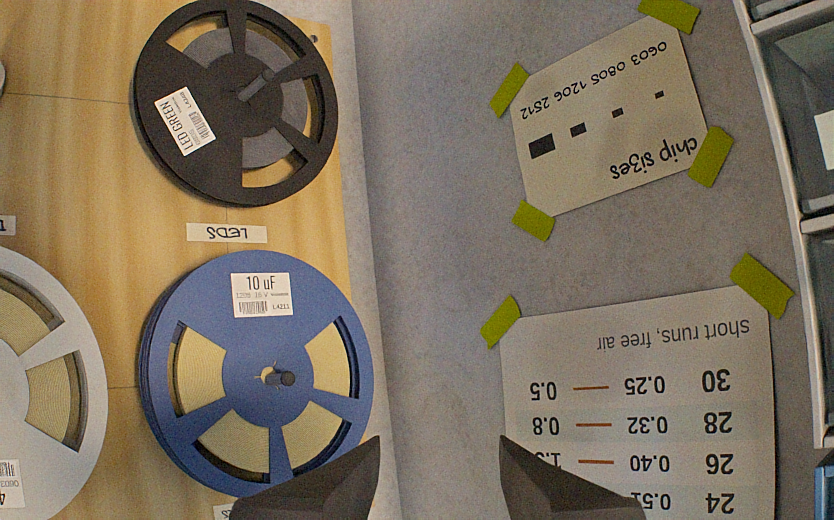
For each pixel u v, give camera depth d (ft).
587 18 1.414
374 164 2.012
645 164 1.301
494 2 1.638
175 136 1.471
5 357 1.079
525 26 1.557
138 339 1.446
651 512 1.244
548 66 1.497
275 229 1.752
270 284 1.513
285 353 1.504
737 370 1.129
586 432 1.391
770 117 0.637
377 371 1.933
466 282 1.700
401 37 1.929
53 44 1.405
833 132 0.578
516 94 1.576
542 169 1.511
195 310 1.380
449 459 1.730
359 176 2.030
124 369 1.408
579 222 1.435
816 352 0.593
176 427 1.294
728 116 1.158
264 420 1.433
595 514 0.562
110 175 1.470
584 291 1.420
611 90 1.363
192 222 1.597
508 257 1.593
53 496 1.079
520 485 0.690
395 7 1.957
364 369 1.637
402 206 1.904
